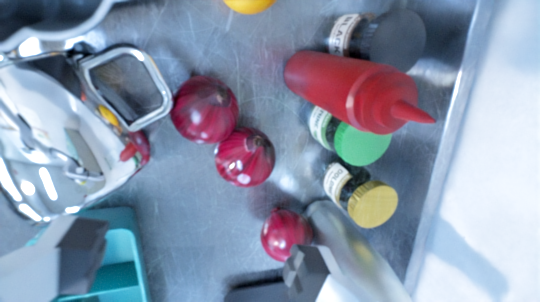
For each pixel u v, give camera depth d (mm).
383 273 315
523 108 282
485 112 320
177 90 285
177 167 368
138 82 315
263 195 421
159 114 266
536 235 287
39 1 258
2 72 202
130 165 238
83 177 213
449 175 377
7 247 354
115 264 398
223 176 325
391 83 203
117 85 311
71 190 211
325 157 422
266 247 383
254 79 347
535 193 282
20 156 200
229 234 435
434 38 325
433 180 357
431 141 349
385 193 344
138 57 255
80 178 212
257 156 310
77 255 81
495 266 333
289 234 369
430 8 325
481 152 330
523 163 289
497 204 321
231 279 475
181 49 313
